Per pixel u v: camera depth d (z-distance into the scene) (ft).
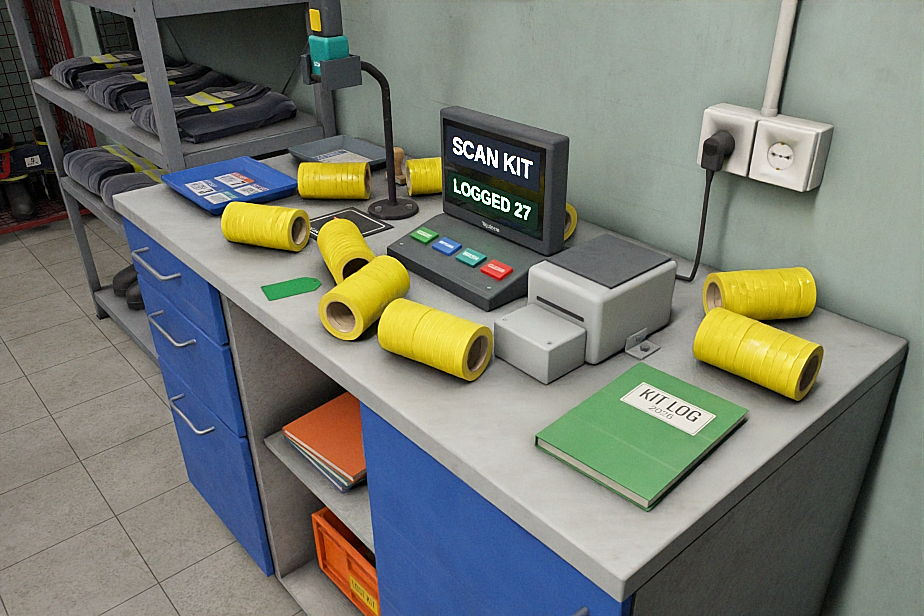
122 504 6.733
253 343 4.587
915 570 3.804
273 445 4.847
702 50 3.737
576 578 2.473
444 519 3.053
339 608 5.267
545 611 2.693
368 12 5.715
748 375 3.054
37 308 9.958
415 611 3.609
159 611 5.723
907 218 3.270
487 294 3.677
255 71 7.442
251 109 6.373
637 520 2.459
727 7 3.566
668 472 2.581
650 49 3.959
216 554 6.209
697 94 3.839
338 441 4.627
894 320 3.461
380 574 3.794
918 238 3.263
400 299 3.304
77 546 6.306
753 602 3.291
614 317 3.190
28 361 8.825
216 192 5.174
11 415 7.911
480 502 2.785
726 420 2.828
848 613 4.205
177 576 6.014
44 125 8.443
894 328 3.473
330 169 4.922
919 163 3.160
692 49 3.776
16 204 11.898
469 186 4.106
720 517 2.612
